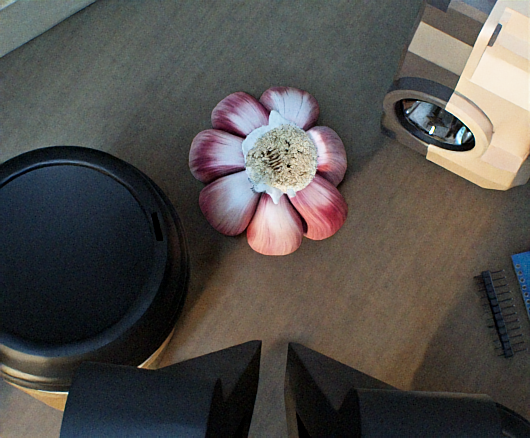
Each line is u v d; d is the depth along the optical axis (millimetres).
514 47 361
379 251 440
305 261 437
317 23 468
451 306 434
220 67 460
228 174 416
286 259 437
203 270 434
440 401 173
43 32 460
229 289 433
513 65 367
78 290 321
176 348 425
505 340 428
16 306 320
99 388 171
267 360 425
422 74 385
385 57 465
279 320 430
